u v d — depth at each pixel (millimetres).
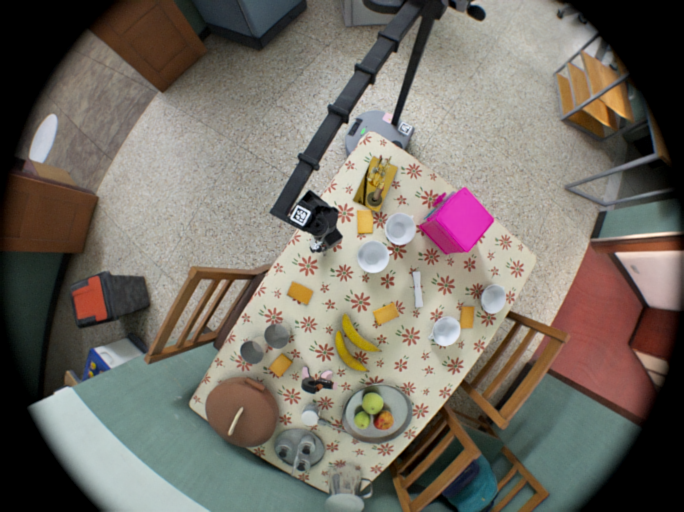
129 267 1791
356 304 996
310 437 990
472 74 1732
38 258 1426
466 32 1730
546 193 1724
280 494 876
